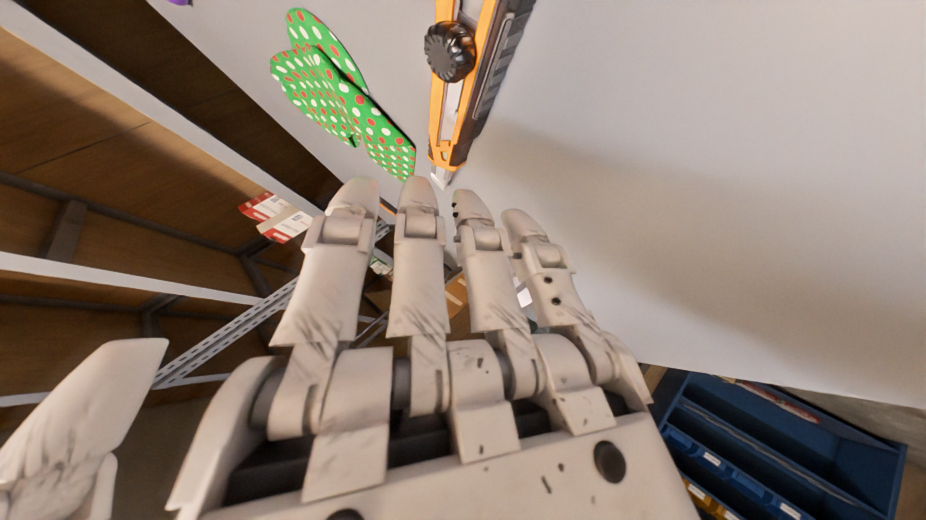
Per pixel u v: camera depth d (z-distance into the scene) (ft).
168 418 3.895
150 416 3.770
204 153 2.479
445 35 0.235
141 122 2.087
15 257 1.296
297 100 0.776
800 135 0.192
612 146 0.296
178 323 3.180
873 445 4.217
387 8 0.322
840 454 4.506
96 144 2.001
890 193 0.189
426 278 0.175
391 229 0.217
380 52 0.403
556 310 0.190
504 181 0.512
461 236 0.229
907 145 0.165
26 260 1.327
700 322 0.521
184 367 2.410
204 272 2.452
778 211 0.247
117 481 2.978
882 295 0.256
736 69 0.183
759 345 0.463
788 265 0.291
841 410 4.279
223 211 2.909
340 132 0.804
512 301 0.181
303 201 2.188
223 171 2.673
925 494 4.129
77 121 1.877
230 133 2.519
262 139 2.733
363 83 0.509
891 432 3.953
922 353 0.284
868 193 0.197
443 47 0.243
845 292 0.277
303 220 2.457
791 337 0.392
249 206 2.589
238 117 2.485
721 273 0.366
